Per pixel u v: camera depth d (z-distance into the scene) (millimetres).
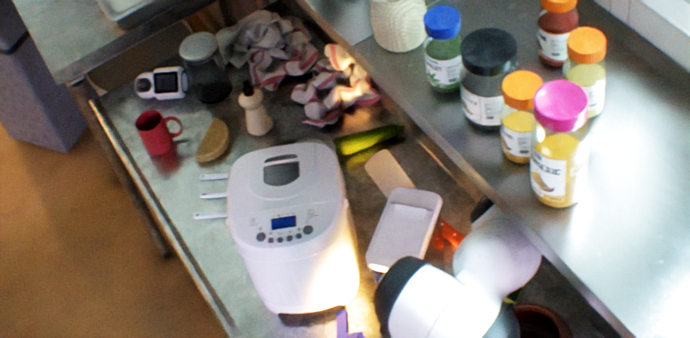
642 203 1179
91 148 3833
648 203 1177
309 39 2637
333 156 1963
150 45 3136
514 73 1193
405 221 1853
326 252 1884
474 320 1202
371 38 1473
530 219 1194
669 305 1076
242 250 1886
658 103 1285
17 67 3434
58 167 3794
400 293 1235
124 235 3491
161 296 3276
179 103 2596
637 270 1116
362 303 2067
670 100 1285
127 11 2581
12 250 3537
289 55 2571
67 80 2609
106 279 3367
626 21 1343
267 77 2535
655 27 1285
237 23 2722
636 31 1333
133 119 2586
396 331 1255
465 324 1200
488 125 1297
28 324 3288
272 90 2545
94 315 3268
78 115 3829
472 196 2207
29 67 3482
